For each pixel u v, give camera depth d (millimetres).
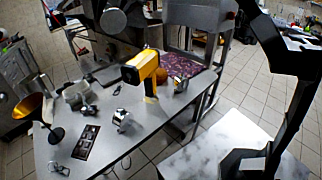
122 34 1118
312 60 90
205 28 644
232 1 590
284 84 1729
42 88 454
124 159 987
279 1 3395
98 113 458
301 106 139
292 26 1707
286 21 3517
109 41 1442
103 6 178
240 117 534
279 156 207
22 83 409
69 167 290
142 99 514
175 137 1151
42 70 2356
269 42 115
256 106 1391
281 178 298
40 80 445
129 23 747
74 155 318
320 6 2268
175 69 679
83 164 303
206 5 567
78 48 2800
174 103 492
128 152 350
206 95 722
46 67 2404
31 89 405
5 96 795
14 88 902
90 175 281
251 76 1918
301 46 102
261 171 239
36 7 1682
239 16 563
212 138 466
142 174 891
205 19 616
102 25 201
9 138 954
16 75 972
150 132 395
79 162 307
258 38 126
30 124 1208
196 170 375
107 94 543
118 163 956
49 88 1812
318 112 1177
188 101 498
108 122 425
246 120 518
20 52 1397
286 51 106
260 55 2660
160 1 3739
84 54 2874
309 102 128
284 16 3542
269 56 123
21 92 1036
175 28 1057
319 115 1133
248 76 1918
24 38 1685
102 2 170
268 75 1948
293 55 106
